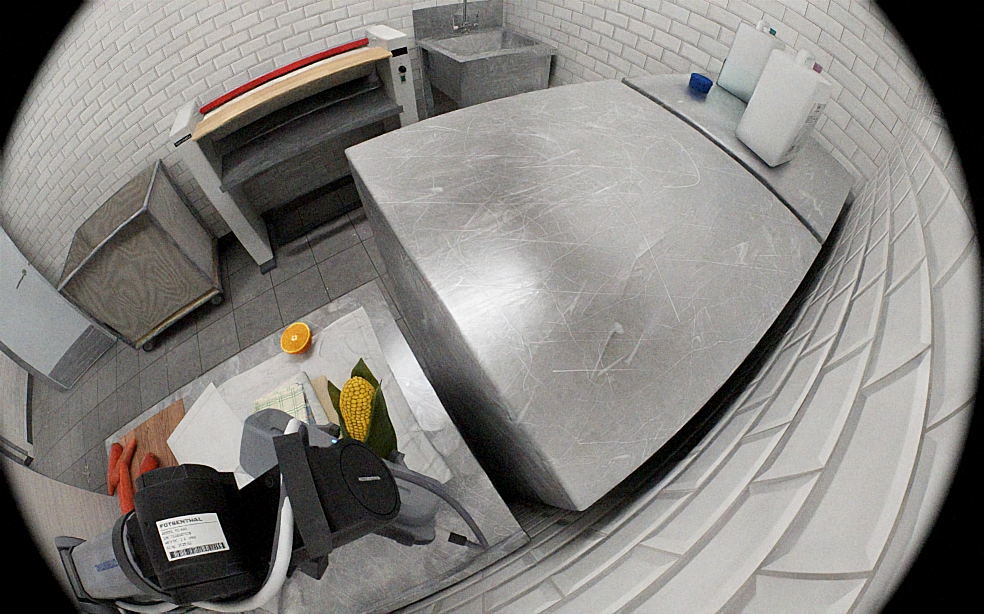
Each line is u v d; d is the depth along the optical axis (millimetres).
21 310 714
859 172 598
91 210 1051
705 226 426
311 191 2001
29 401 1125
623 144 518
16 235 567
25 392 1092
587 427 296
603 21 1215
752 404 315
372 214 542
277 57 1268
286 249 1927
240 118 1201
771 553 95
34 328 868
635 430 293
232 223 1506
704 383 313
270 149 1391
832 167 597
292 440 142
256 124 1365
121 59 653
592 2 1180
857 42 313
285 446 138
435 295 369
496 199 440
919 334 85
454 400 911
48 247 874
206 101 1198
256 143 1438
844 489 83
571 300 363
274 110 1303
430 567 461
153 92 938
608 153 501
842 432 120
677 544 178
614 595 166
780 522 111
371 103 1555
